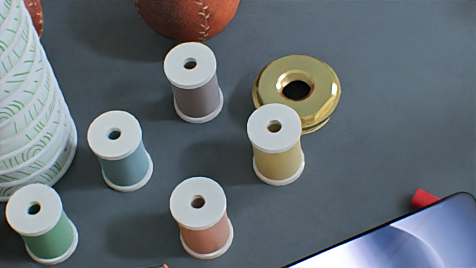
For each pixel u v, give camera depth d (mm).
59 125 647
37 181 660
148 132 684
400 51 696
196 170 667
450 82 681
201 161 670
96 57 718
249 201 652
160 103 694
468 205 608
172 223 650
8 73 570
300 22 716
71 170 676
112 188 666
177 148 676
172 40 719
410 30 704
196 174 665
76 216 659
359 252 608
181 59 655
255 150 634
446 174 648
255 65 702
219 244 628
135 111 693
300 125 623
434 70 686
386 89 683
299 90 689
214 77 661
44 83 609
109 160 633
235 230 643
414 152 658
